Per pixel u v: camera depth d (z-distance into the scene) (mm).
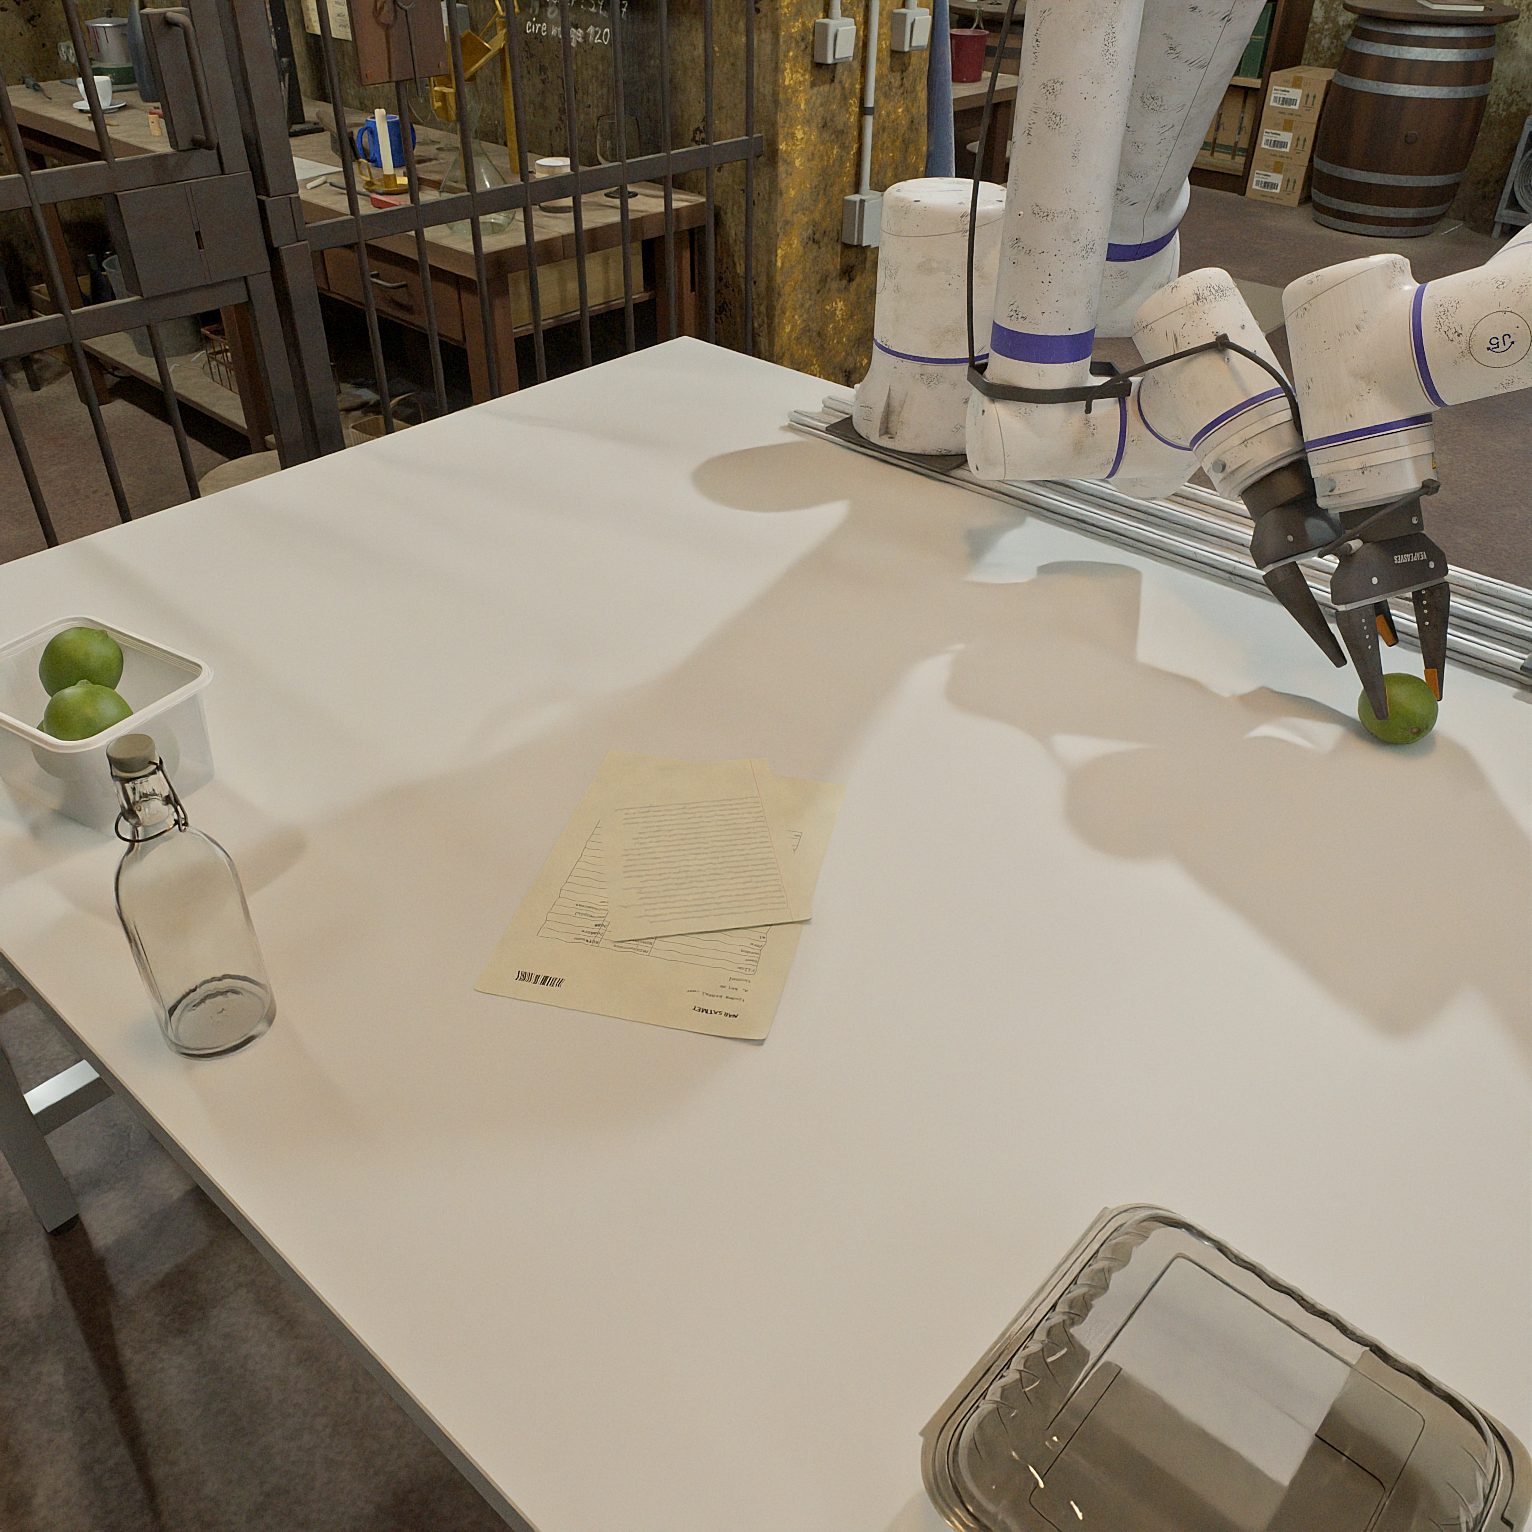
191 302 1928
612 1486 645
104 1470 1520
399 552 1443
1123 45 1101
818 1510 638
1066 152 1141
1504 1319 724
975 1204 779
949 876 1018
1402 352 1044
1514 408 4328
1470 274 1023
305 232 1991
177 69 1779
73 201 4476
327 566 1415
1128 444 1294
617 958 940
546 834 1053
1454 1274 746
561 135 3025
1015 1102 841
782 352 2875
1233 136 6745
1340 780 1126
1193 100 1280
